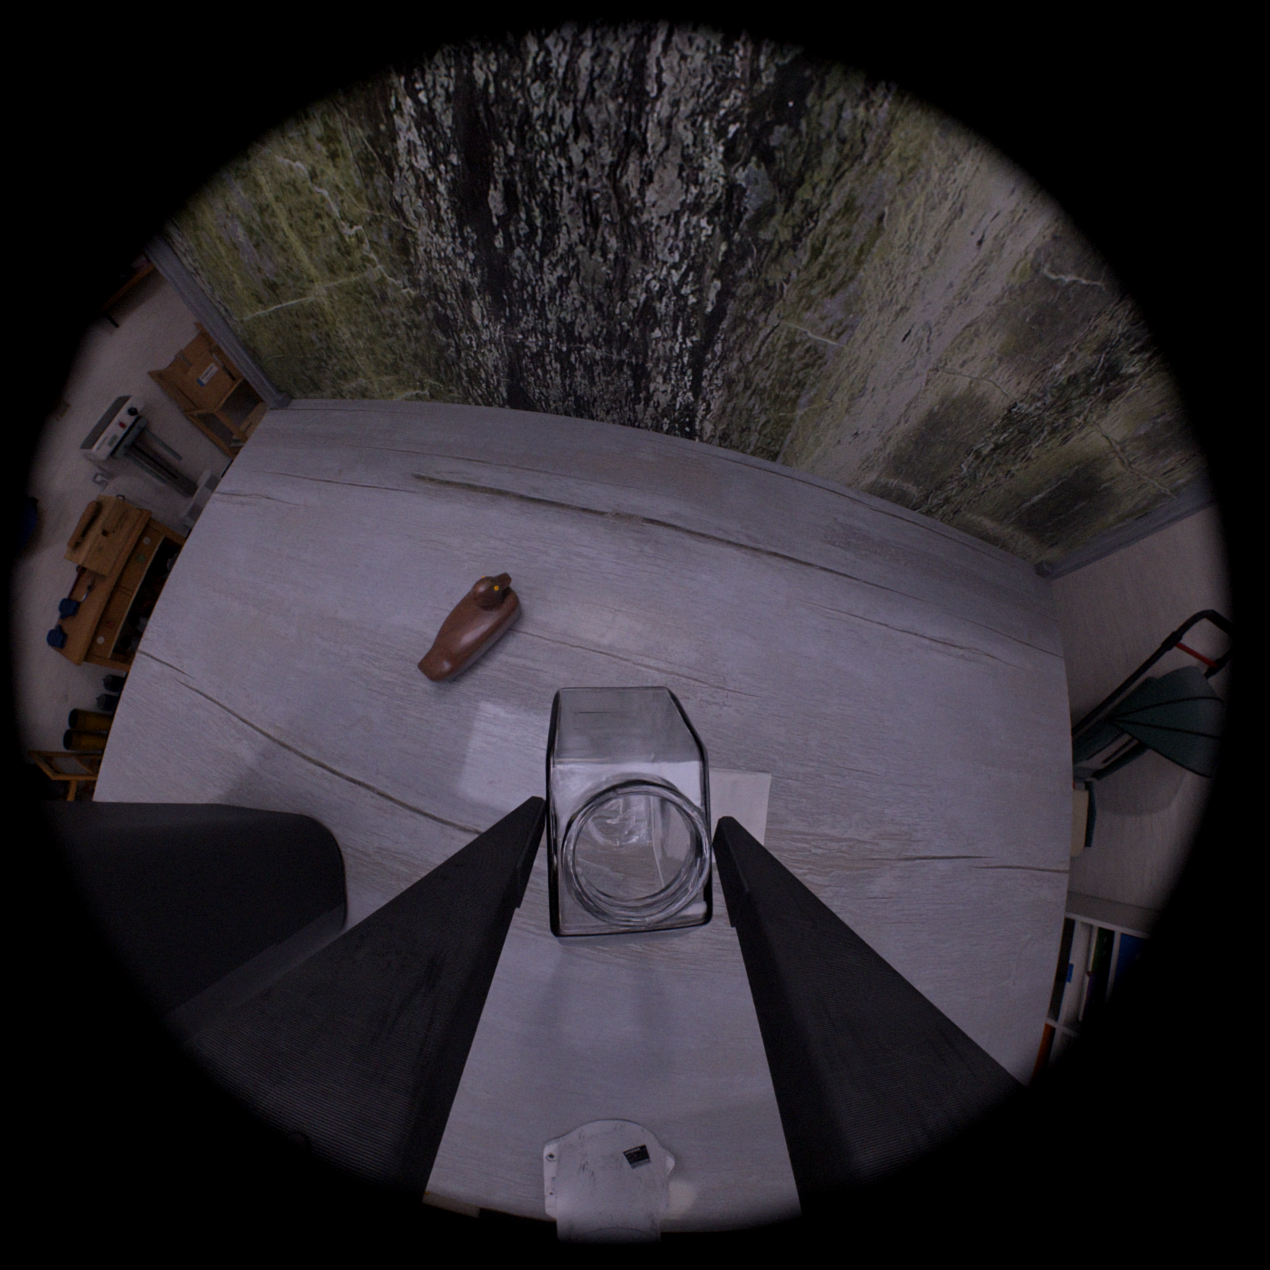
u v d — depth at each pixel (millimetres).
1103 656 990
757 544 576
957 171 174
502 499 575
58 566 775
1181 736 491
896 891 427
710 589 548
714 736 486
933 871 435
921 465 526
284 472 579
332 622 500
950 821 459
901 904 421
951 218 213
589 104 202
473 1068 330
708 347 454
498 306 439
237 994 183
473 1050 339
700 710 496
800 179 233
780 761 480
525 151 247
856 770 480
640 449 619
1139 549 864
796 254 306
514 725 476
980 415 400
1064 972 741
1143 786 729
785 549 577
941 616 563
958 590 582
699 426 598
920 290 292
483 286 409
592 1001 374
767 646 527
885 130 169
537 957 389
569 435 621
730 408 547
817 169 220
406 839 422
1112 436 317
